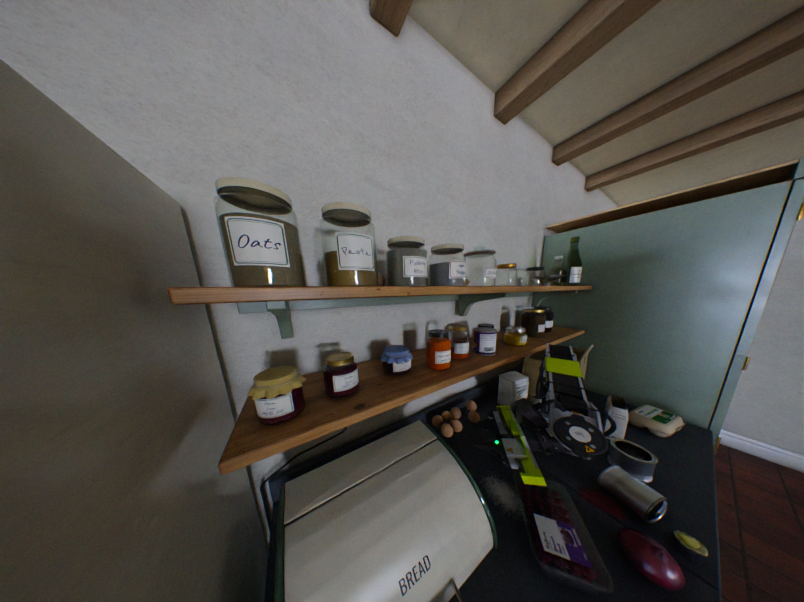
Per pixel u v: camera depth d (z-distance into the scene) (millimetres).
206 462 278
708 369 673
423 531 335
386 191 531
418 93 537
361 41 443
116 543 145
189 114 325
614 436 638
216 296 208
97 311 157
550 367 482
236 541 330
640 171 1056
